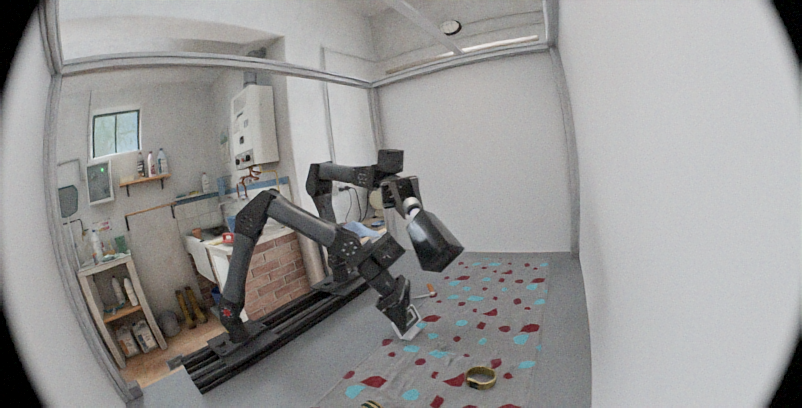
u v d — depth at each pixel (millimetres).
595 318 476
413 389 478
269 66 788
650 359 147
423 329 707
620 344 256
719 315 61
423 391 468
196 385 395
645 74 167
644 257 221
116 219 1391
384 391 478
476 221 1226
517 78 1002
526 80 985
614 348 280
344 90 2162
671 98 127
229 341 579
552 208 1040
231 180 2261
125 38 821
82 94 901
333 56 2033
